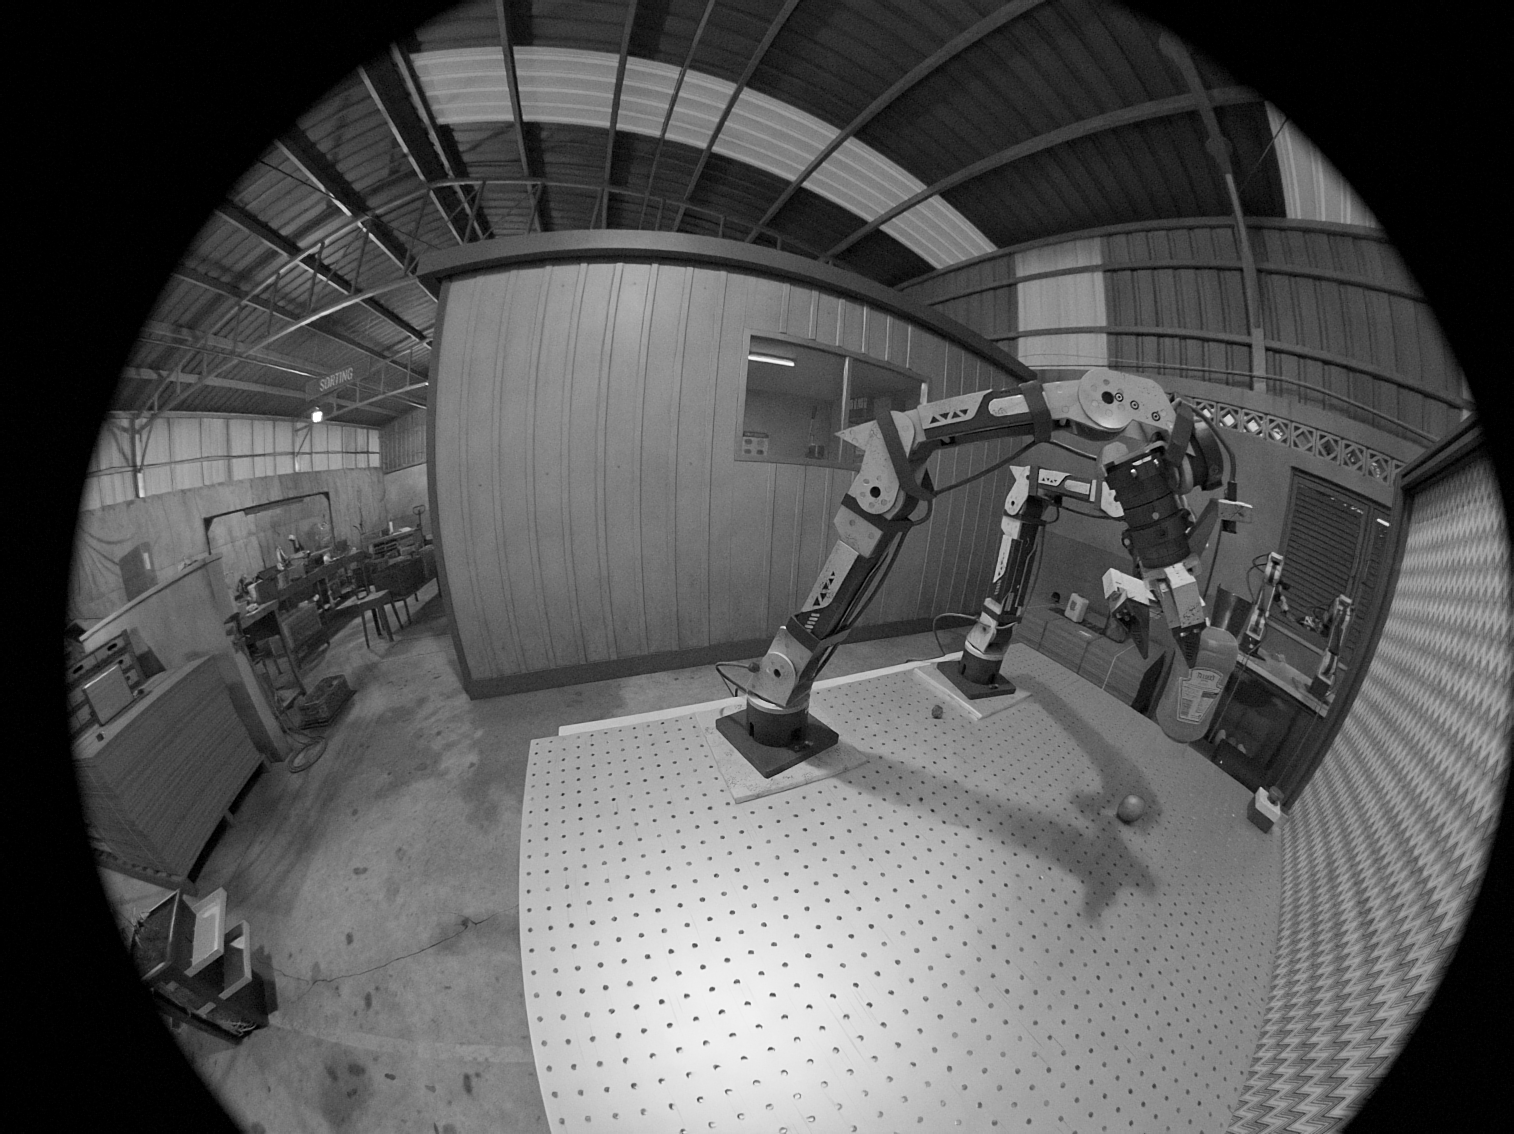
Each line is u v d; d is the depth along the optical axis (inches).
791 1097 6.41
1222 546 53.71
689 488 73.96
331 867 21.80
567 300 43.36
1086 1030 6.64
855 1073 7.21
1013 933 11.79
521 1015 20.38
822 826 17.99
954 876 15.13
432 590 141.69
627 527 71.77
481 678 68.21
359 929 17.77
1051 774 21.25
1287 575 37.06
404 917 23.37
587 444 60.44
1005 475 111.35
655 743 22.60
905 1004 9.61
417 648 86.41
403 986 15.74
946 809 19.06
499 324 39.24
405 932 21.74
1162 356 52.59
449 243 63.44
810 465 82.99
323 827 26.00
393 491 269.63
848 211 86.65
